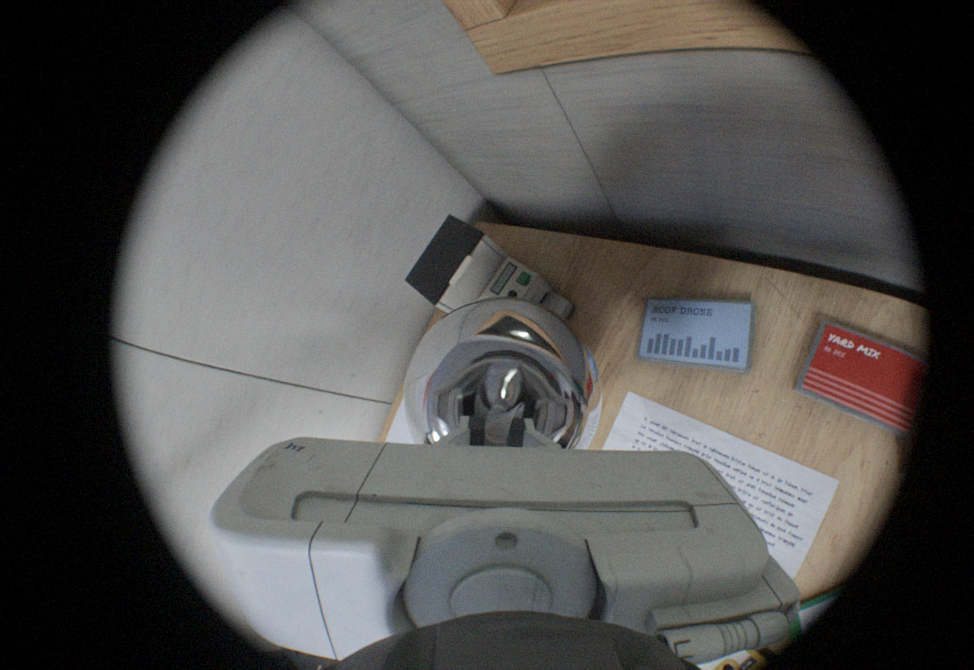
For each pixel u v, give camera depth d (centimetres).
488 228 57.3
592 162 38.5
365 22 29.4
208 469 37.3
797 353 31.9
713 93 23.8
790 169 26.9
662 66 23.6
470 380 22.4
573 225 55.4
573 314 45.1
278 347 40.9
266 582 8.8
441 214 54.3
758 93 22.0
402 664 5.0
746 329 33.3
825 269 37.0
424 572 10.0
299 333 42.5
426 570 9.9
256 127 32.2
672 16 18.6
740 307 34.1
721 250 44.0
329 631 9.4
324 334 45.2
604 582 9.6
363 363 51.1
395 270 50.9
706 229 41.2
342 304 46.0
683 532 11.5
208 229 31.8
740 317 33.8
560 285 47.3
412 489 12.7
